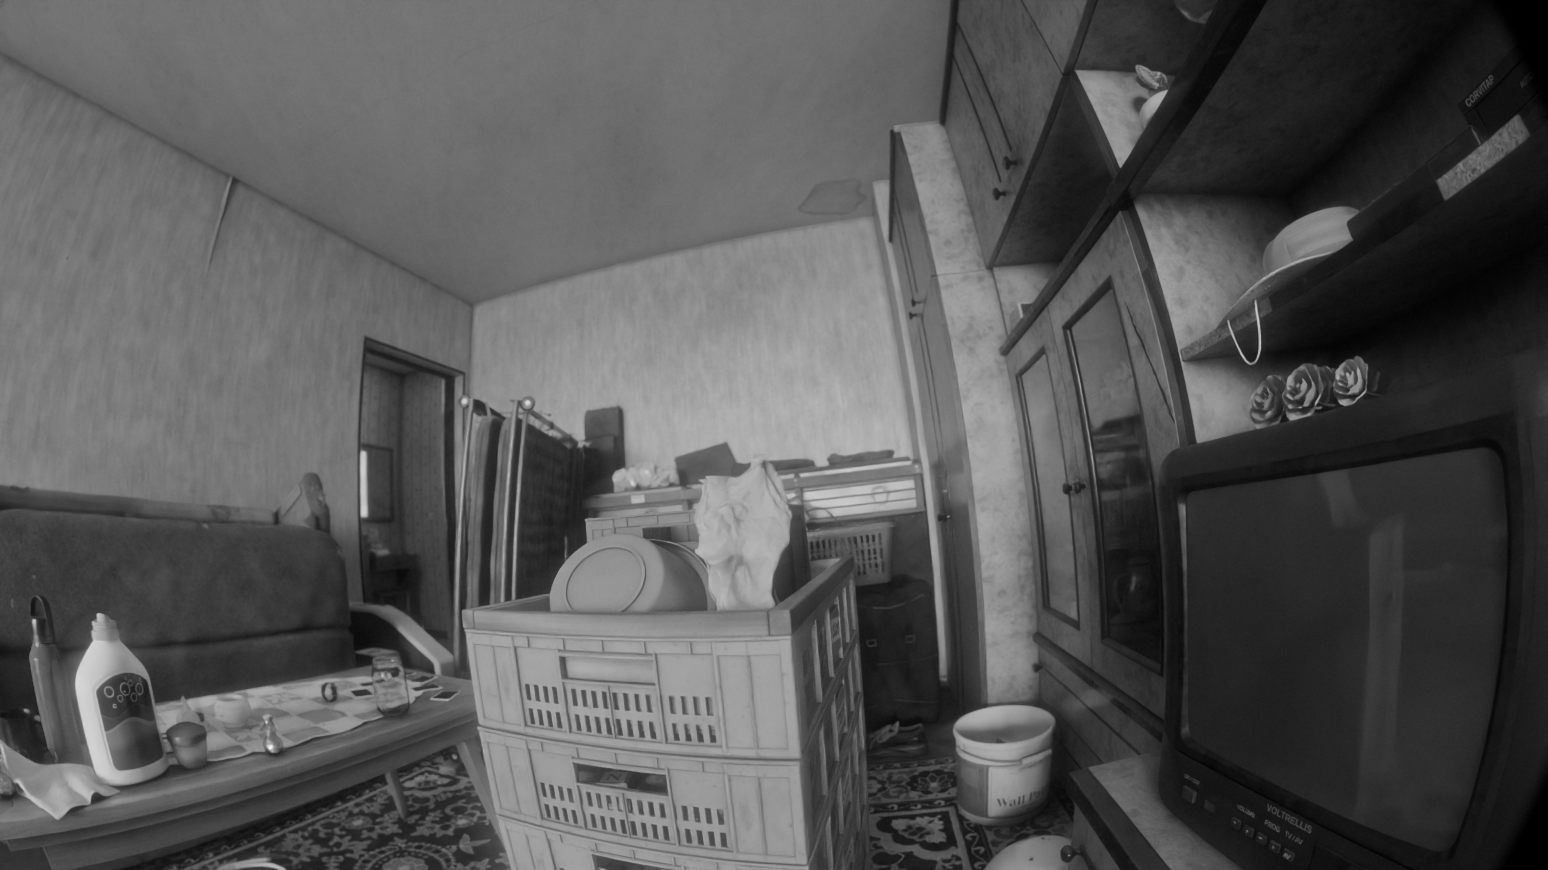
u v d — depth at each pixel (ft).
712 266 10.676
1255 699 1.107
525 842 1.770
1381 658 0.639
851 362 9.812
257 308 6.218
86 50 1.924
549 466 7.686
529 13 4.642
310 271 7.282
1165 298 2.155
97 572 2.377
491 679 1.885
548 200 8.496
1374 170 1.213
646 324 10.836
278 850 2.852
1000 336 5.198
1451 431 0.480
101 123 2.885
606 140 7.207
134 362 4.098
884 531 6.684
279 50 3.815
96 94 2.573
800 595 1.867
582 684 1.776
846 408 9.730
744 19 5.214
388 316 9.234
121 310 3.837
